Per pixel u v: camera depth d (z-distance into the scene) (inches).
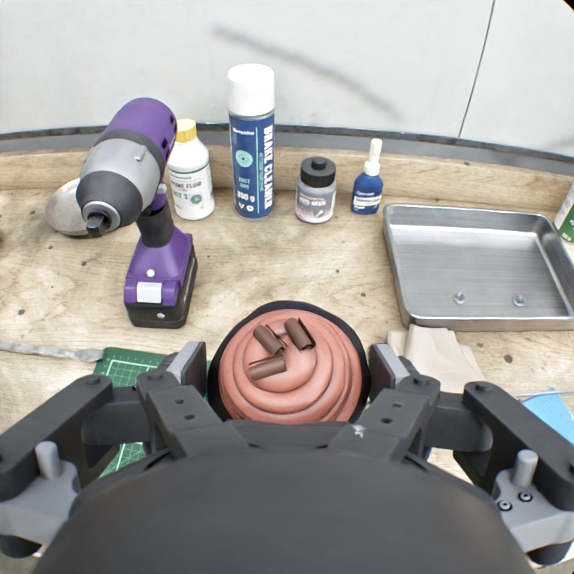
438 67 22.69
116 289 24.10
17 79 23.79
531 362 21.18
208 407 3.92
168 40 22.35
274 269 25.16
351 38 21.89
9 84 24.01
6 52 22.13
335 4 20.40
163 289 20.77
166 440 3.59
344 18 20.99
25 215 28.34
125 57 23.13
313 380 5.78
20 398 19.57
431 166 27.45
